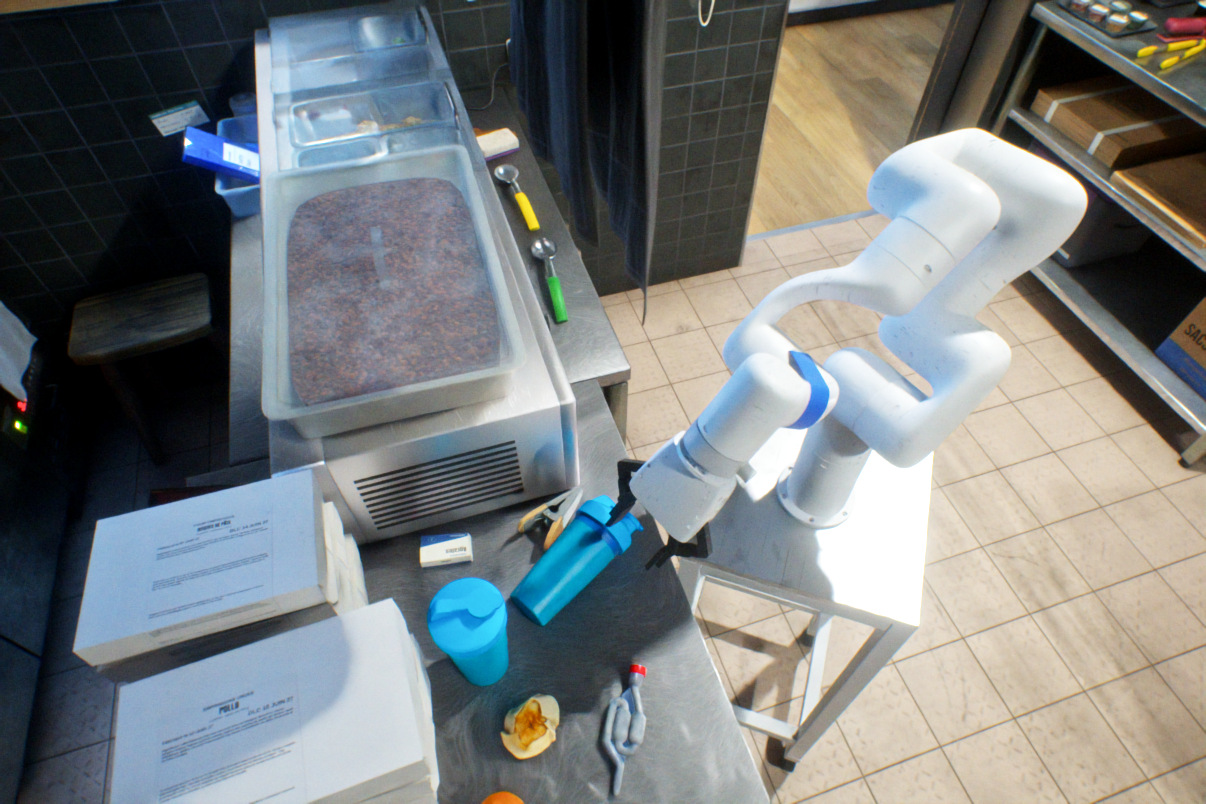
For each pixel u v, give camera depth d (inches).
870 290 30.96
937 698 71.88
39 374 80.45
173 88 69.24
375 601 41.50
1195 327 86.90
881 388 35.59
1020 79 97.87
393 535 43.34
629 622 40.72
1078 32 86.96
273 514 33.97
